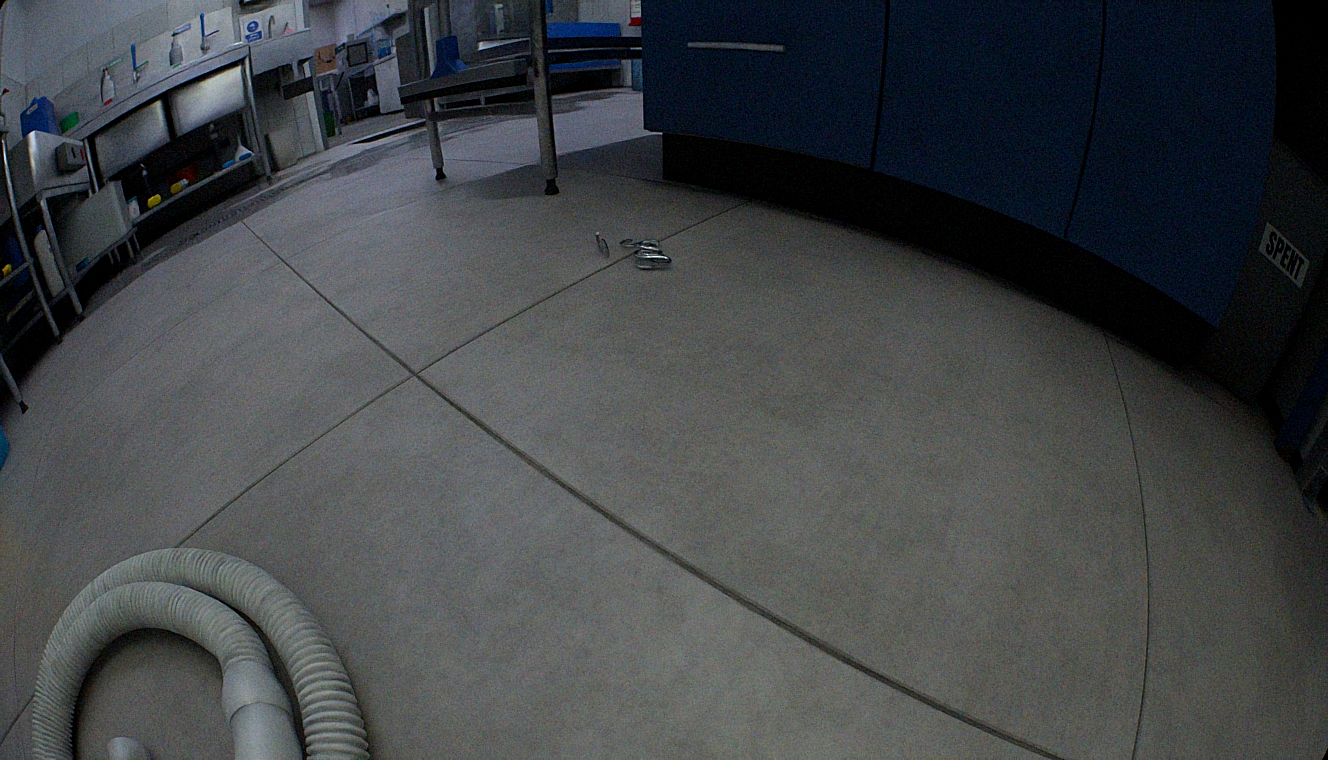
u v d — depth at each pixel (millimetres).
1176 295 320
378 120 4347
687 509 275
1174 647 144
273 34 1669
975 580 222
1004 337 422
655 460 305
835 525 261
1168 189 272
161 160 1482
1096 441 297
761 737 173
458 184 919
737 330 422
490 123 1897
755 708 185
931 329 428
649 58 644
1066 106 324
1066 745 132
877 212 626
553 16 3243
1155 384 359
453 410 346
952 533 249
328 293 531
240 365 413
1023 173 411
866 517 264
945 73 406
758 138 625
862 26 433
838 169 627
